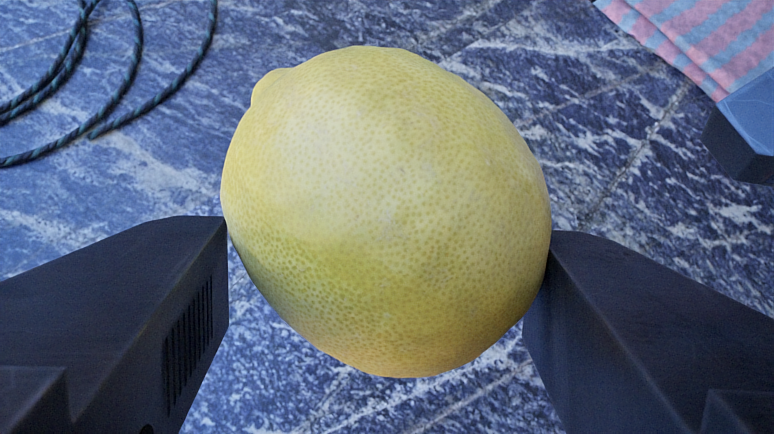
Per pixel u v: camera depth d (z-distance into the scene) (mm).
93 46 338
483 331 111
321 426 276
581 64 368
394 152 105
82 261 107
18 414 56
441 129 108
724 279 324
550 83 360
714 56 368
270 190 110
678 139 355
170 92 329
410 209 103
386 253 103
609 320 94
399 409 282
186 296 105
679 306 101
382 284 104
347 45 356
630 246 326
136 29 340
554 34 375
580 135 349
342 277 106
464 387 289
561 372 113
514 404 288
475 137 110
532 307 134
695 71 366
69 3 347
